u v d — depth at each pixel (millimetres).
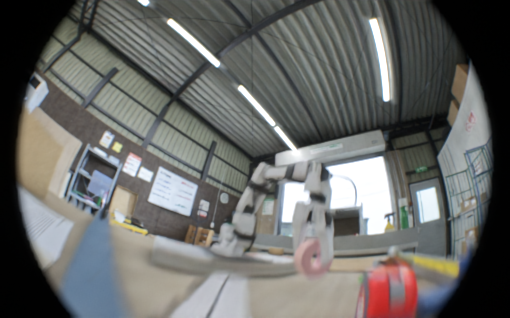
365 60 2062
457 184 1104
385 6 969
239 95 3563
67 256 58
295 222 258
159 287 131
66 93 1318
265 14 1823
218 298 77
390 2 854
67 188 1330
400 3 707
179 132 3864
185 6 1664
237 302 74
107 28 1583
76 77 1464
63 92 1188
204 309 56
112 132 2281
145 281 129
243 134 4998
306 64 2550
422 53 1266
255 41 2301
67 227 112
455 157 1166
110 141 2235
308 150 4115
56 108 1098
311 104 3445
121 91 2538
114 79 2352
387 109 2819
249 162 6078
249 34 1854
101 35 1643
